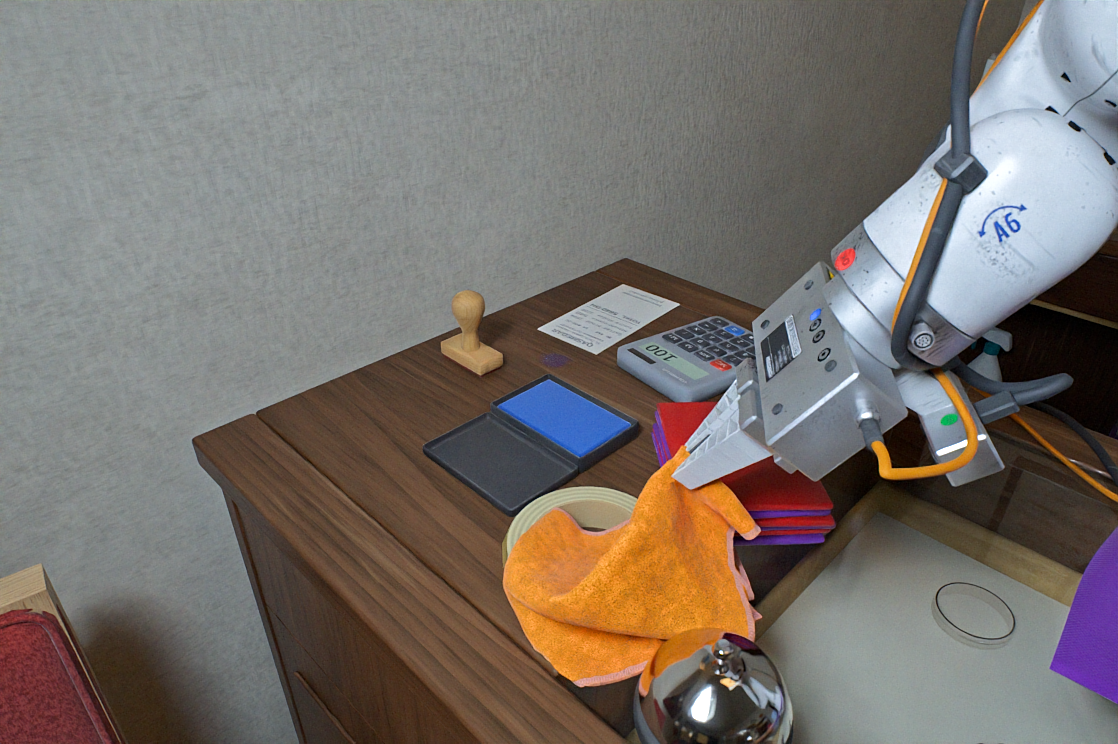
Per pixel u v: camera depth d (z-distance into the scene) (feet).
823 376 1.139
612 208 2.983
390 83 2.084
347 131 2.046
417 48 2.103
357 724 2.064
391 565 1.648
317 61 1.914
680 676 1.248
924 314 1.083
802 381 1.182
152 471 2.013
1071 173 0.970
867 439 1.030
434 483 1.887
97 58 1.578
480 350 2.351
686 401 2.167
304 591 1.935
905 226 1.083
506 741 1.300
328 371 2.300
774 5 3.251
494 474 1.904
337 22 1.913
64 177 1.616
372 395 2.228
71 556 1.942
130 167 1.700
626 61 2.724
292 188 1.995
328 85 1.959
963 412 1.149
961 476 1.199
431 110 2.212
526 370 2.358
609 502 1.713
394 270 2.334
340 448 2.006
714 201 3.498
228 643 2.421
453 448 1.995
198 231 1.862
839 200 4.478
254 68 1.811
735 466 1.368
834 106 3.989
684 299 2.805
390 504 1.818
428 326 2.522
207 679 2.415
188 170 1.791
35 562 1.882
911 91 4.630
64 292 1.700
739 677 1.228
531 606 1.407
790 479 1.729
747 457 1.340
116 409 1.882
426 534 1.732
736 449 1.334
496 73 2.330
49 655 1.612
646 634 1.403
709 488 1.454
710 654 1.261
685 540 1.475
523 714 1.344
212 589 2.297
